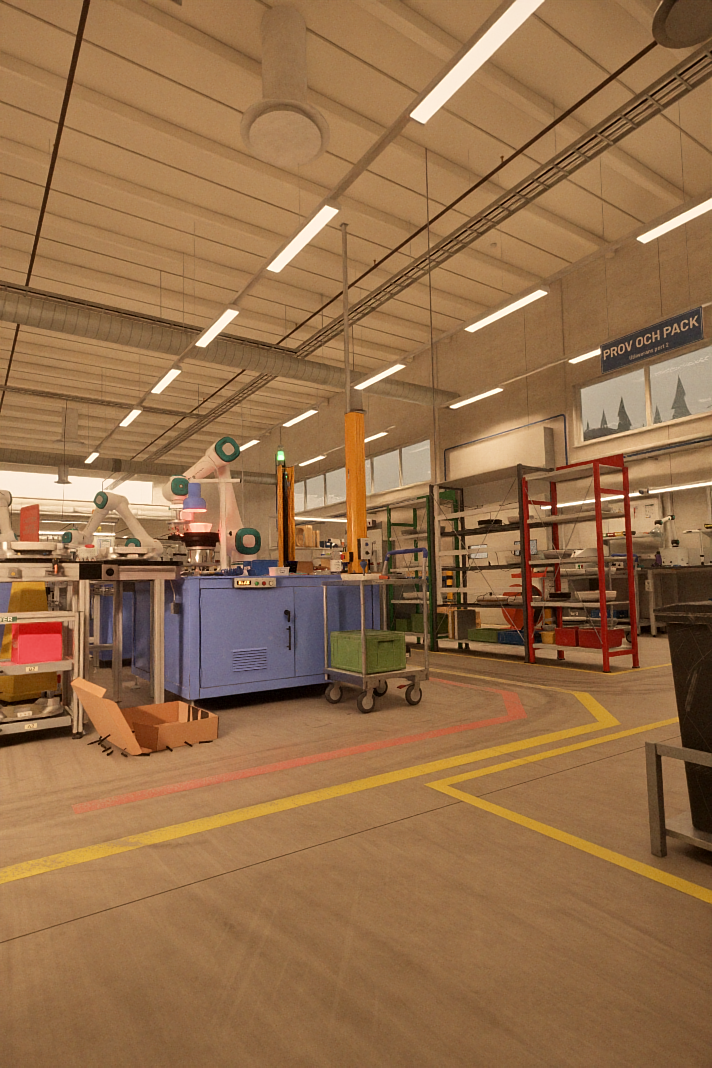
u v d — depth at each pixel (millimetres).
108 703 2559
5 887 1510
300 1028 1005
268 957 1198
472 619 6466
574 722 3118
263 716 3423
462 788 2152
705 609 1546
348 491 4266
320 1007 1054
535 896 1407
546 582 9036
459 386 11711
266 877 1526
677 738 2768
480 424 11212
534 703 3624
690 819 1666
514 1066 918
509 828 1796
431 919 1320
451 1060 932
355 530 4214
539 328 10106
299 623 3813
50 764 2572
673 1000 1055
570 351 9580
